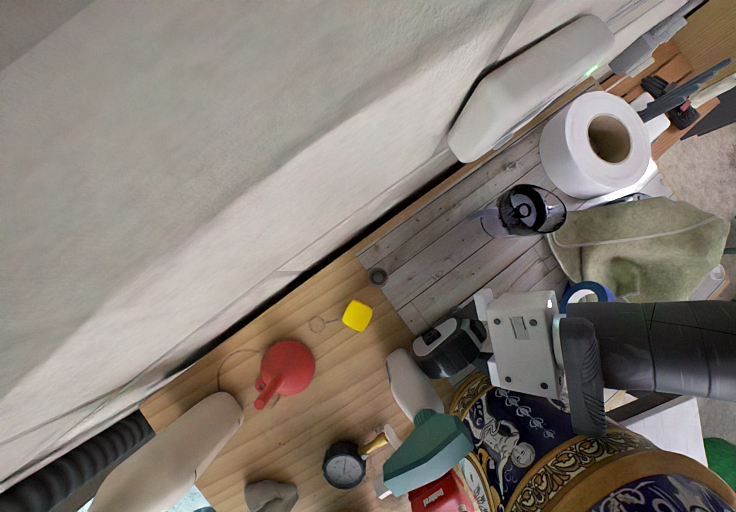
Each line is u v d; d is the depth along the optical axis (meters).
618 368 0.148
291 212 0.139
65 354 0.097
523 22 0.104
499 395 0.251
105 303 0.088
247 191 0.092
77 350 0.102
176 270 0.107
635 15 0.232
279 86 0.060
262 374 0.319
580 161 0.293
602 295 0.274
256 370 0.336
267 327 0.339
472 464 0.222
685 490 0.115
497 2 0.080
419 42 0.077
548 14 0.108
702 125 1.055
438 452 0.166
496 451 0.200
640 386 0.144
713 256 0.265
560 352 0.185
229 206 0.093
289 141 0.082
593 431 0.137
